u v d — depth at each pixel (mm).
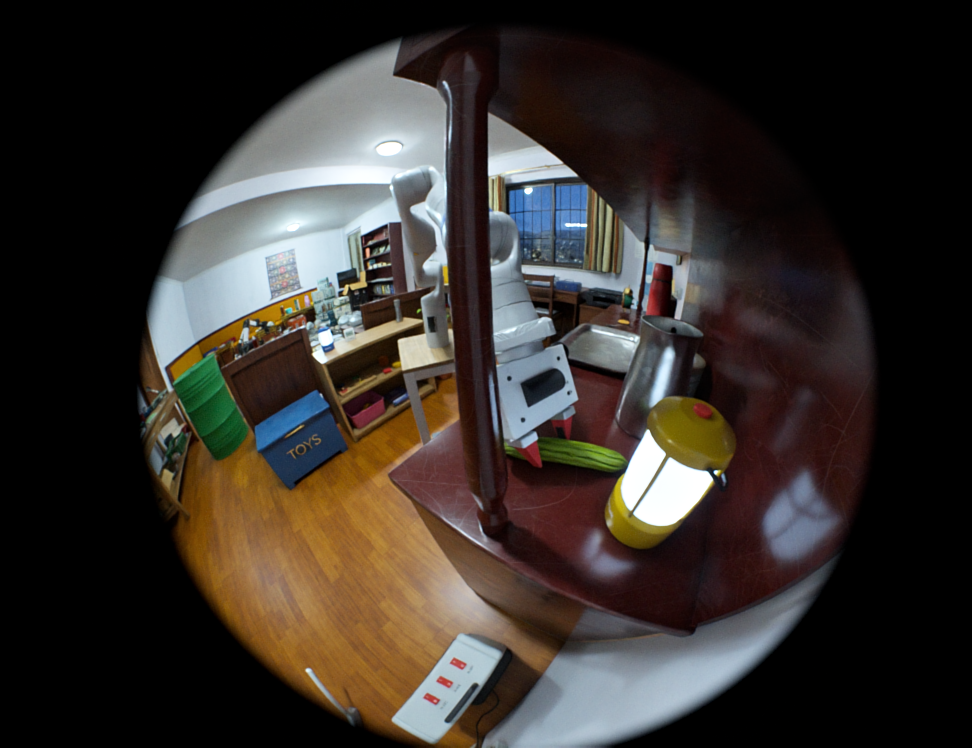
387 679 352
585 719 95
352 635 486
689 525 222
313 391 1394
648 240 902
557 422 347
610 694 125
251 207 1322
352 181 1890
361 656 412
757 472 152
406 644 520
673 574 174
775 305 161
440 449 361
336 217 3874
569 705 161
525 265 3163
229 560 473
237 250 2441
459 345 129
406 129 1304
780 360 150
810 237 63
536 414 294
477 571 380
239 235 1859
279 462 993
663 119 74
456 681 227
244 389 960
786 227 101
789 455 106
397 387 2005
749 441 190
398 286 4545
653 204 327
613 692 125
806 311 97
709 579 141
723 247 374
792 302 122
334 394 1289
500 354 293
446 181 84
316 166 1358
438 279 774
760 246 183
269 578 543
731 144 59
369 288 5239
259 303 3957
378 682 325
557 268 2887
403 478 309
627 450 350
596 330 847
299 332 1234
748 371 234
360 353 1671
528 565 211
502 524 232
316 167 1381
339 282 5618
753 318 229
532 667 475
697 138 78
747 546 113
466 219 92
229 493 862
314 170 1386
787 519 78
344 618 545
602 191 330
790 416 118
